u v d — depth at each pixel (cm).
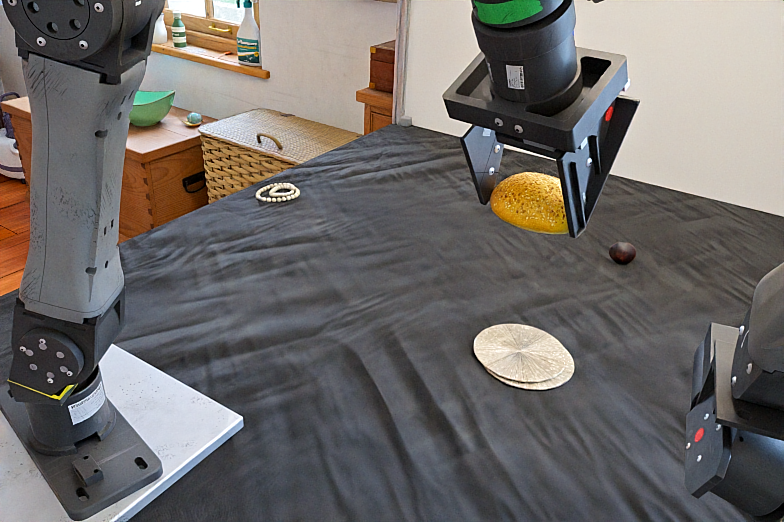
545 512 55.3
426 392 67.6
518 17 37.7
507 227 101.2
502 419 64.7
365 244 94.5
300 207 104.2
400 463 59.2
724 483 40.2
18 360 50.0
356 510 54.6
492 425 63.9
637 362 73.5
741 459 39.6
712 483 39.2
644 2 107.9
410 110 140.6
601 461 60.5
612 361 73.4
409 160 123.8
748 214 109.1
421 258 91.7
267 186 109.0
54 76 39.9
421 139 134.2
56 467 54.2
